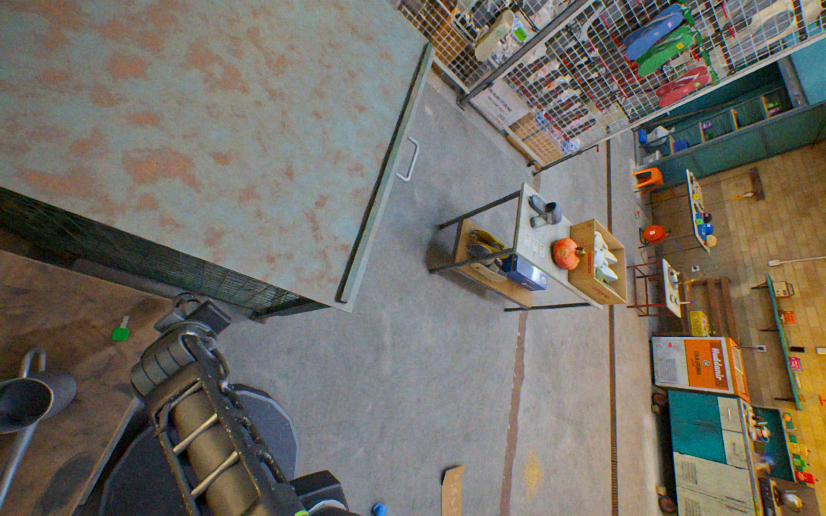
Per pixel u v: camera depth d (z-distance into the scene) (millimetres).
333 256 678
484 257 1731
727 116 5181
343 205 717
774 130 4165
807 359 3497
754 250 4238
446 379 2057
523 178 3127
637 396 3768
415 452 1818
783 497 3016
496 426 2251
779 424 3435
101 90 494
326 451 1525
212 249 545
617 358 3636
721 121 5223
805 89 3921
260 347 1438
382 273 1913
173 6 580
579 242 1809
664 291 3808
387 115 851
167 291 1274
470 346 2245
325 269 662
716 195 4863
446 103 2608
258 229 596
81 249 939
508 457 2265
